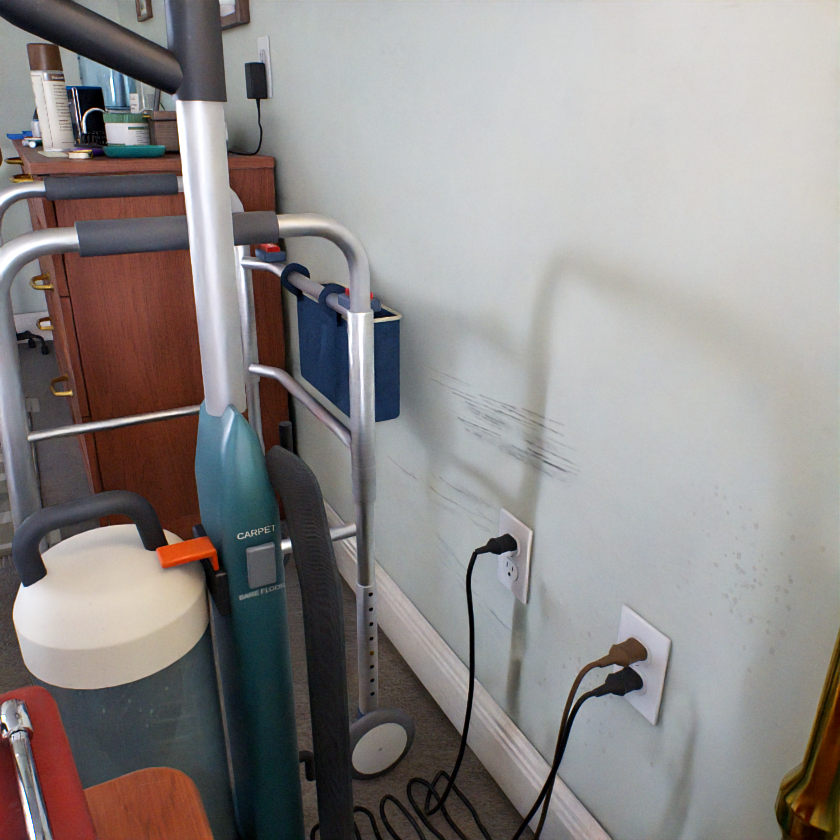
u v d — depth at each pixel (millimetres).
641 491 769
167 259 1536
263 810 705
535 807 848
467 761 1190
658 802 833
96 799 418
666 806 821
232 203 1296
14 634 1467
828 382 565
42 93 1622
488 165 910
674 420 711
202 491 642
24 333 3110
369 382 929
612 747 892
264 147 1663
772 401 611
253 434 578
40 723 293
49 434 1291
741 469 651
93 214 1444
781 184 571
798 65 542
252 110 1693
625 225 724
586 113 744
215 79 505
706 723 744
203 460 631
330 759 648
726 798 737
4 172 3015
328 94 1300
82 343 1516
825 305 556
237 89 1766
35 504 801
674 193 664
